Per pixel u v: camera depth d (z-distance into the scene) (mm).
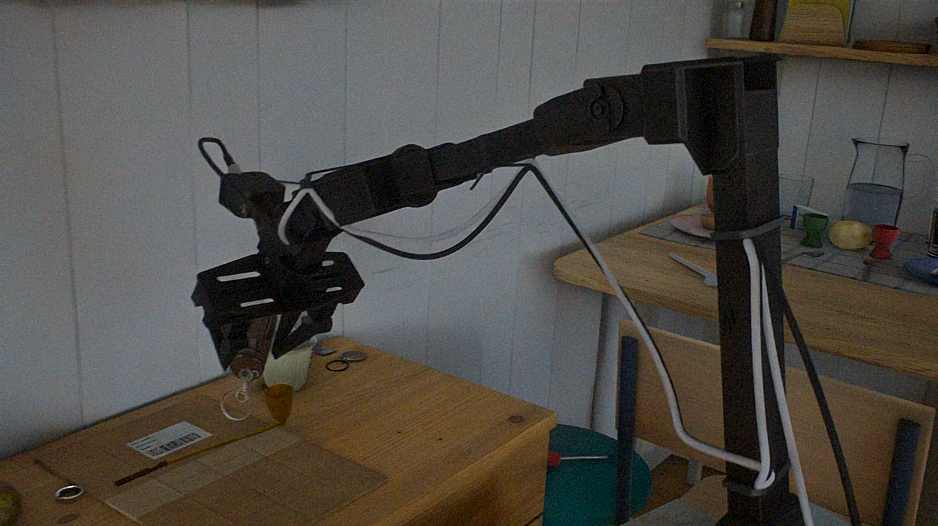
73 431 1043
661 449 2511
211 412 1080
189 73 1067
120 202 1029
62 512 876
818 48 1971
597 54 1803
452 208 1529
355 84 1286
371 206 653
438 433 1067
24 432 995
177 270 1110
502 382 1777
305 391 1156
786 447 550
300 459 986
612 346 2141
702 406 1134
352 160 1313
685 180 2277
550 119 532
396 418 1098
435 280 1533
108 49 979
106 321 1047
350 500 917
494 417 1114
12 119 913
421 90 1402
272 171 1198
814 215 1897
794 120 2204
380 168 662
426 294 1521
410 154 648
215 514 878
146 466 956
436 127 1450
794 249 1855
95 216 1008
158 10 1017
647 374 1170
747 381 516
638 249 1799
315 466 973
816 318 1466
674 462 2535
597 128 512
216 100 1104
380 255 1406
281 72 1175
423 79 1400
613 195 1984
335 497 918
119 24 983
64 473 935
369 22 1282
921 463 983
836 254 1835
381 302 1432
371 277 1400
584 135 519
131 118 1018
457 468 993
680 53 2103
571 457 1565
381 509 909
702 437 1148
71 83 954
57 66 939
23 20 901
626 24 1870
